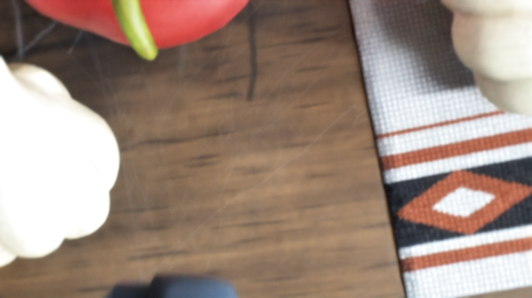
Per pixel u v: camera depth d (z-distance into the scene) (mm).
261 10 333
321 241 331
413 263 325
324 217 331
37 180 302
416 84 322
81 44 346
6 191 300
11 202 301
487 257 320
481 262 320
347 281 330
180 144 340
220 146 337
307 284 333
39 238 308
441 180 322
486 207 319
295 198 332
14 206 301
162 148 341
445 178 322
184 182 340
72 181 307
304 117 331
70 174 307
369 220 328
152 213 343
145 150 342
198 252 340
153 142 342
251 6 333
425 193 323
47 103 309
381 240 327
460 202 321
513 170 317
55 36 347
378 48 324
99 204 317
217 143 337
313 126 330
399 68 323
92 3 281
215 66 336
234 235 337
